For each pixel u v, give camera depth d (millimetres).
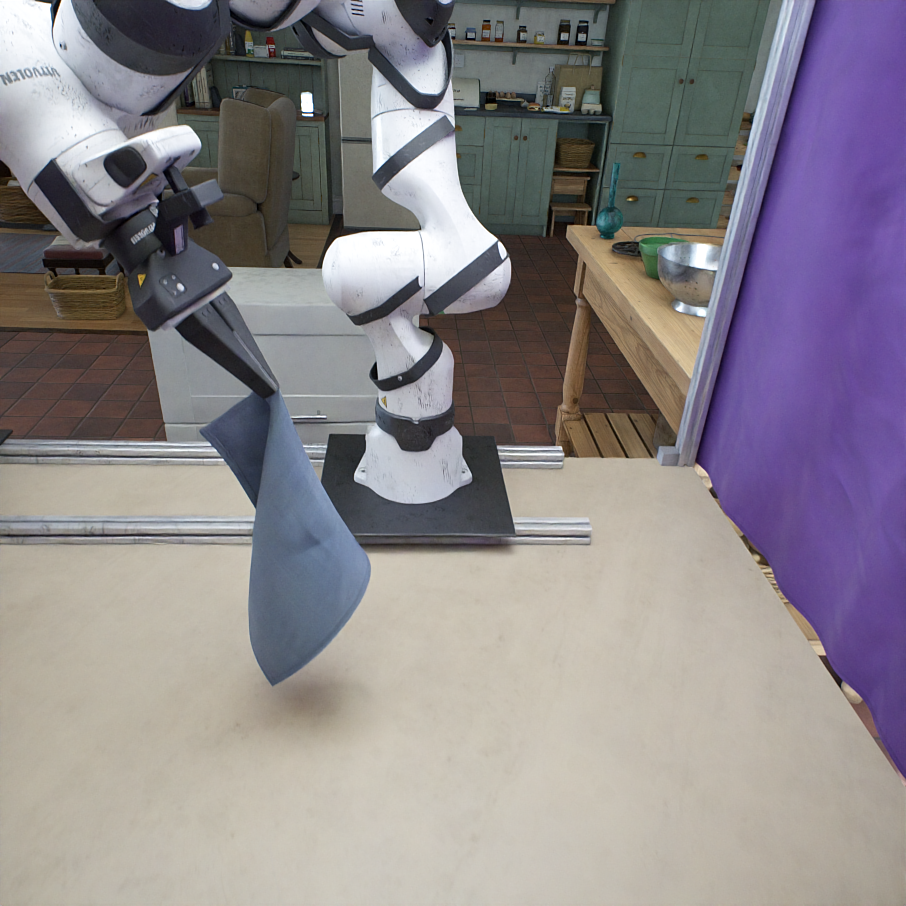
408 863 671
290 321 2081
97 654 869
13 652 867
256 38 5639
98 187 542
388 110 920
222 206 3811
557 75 5712
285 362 2149
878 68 841
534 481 1243
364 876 659
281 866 664
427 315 1023
